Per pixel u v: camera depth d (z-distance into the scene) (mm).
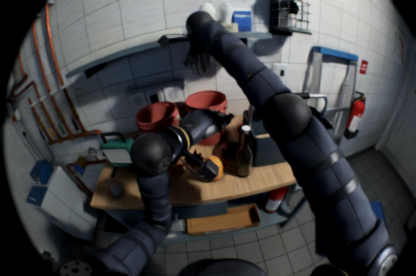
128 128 803
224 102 609
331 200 155
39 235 476
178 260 946
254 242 1057
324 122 573
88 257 141
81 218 907
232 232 963
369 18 522
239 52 273
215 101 713
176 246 1046
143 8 456
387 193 1059
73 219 796
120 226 1008
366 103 1030
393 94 1042
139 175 248
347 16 542
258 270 695
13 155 437
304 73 777
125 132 815
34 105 502
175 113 573
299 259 868
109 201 466
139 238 269
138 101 667
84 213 974
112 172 562
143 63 612
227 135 749
